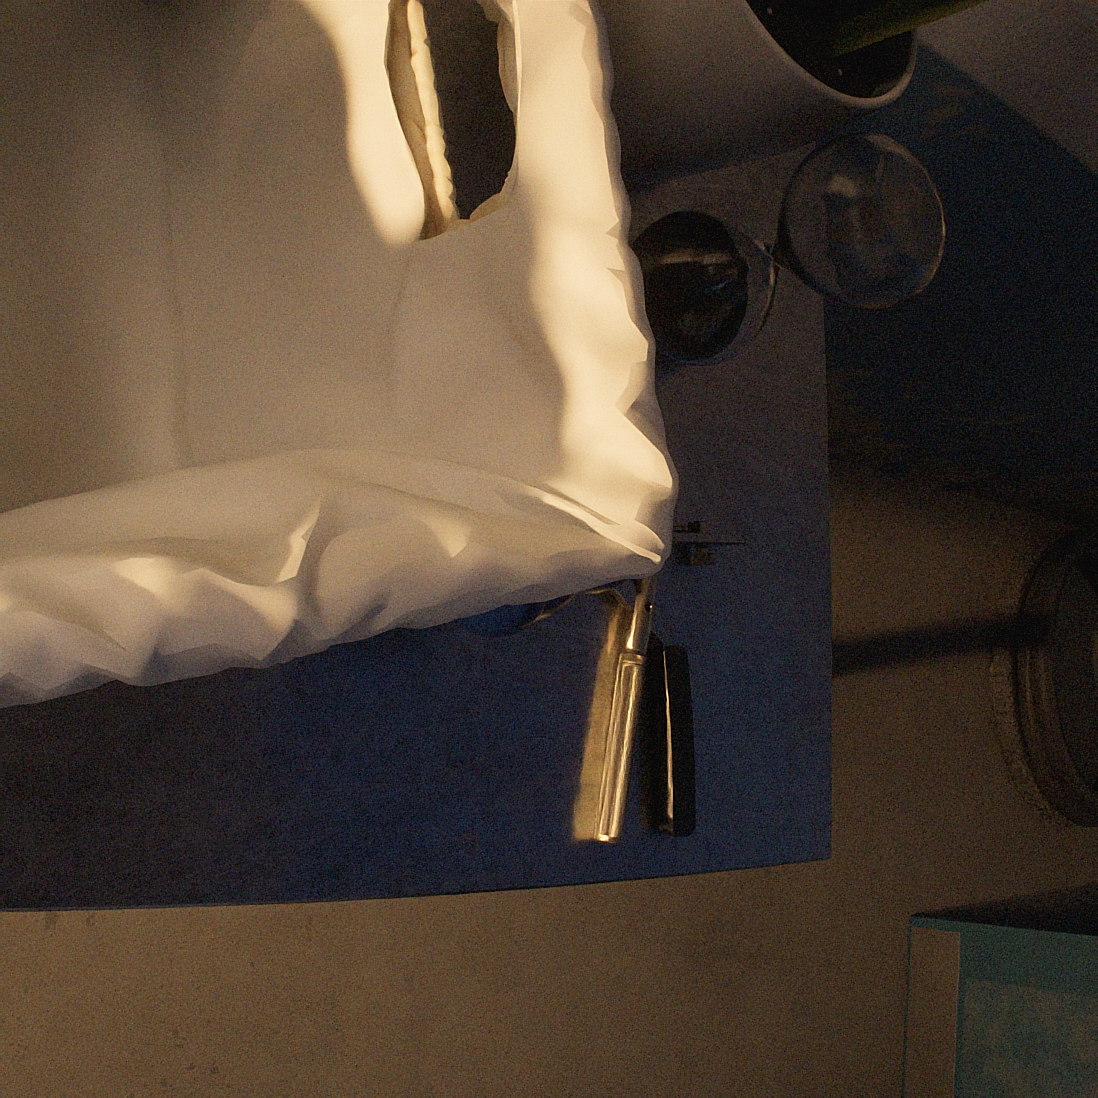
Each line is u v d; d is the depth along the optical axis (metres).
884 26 0.446
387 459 0.240
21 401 0.340
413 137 0.288
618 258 0.244
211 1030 1.174
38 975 1.065
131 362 0.356
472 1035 1.387
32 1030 1.052
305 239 0.322
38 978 1.065
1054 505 2.366
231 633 0.179
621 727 0.486
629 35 0.444
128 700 0.363
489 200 0.267
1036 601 2.221
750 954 1.722
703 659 0.537
